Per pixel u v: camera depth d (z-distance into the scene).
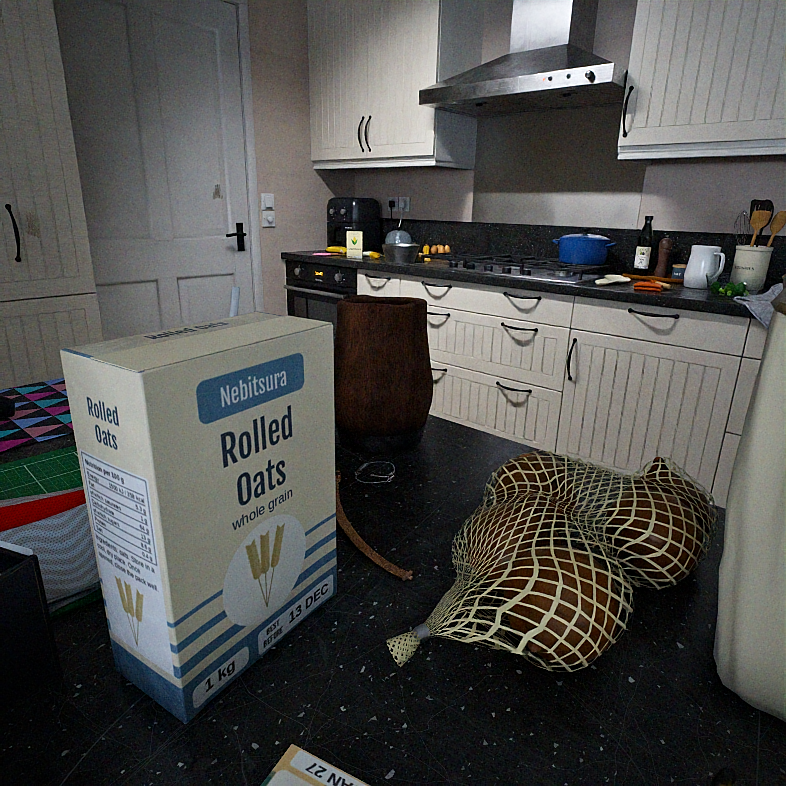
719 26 1.856
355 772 0.291
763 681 0.320
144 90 2.507
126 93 2.458
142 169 2.588
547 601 0.336
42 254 1.825
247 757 0.297
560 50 2.265
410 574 0.445
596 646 0.327
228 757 0.297
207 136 2.779
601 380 2.170
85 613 0.398
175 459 0.274
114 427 0.271
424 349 0.651
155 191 2.644
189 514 0.288
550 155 2.698
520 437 2.476
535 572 0.342
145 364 0.259
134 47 2.438
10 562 0.327
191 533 0.291
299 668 0.355
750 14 1.796
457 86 2.400
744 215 2.239
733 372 1.860
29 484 0.568
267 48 2.904
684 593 0.433
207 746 0.303
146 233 2.665
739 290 1.937
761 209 2.043
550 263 2.527
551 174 2.716
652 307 1.983
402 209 3.331
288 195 3.208
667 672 0.358
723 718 0.327
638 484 0.483
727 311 1.814
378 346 0.619
